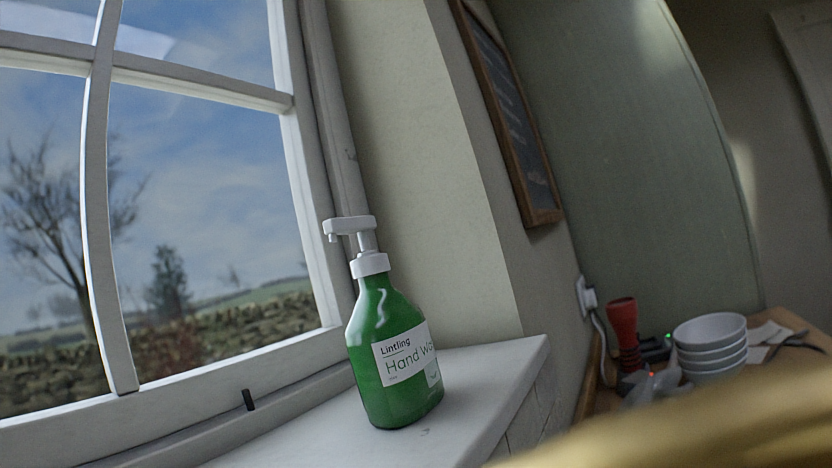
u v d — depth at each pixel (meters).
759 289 0.702
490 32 0.763
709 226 0.778
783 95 1.259
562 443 0.053
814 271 1.201
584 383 0.629
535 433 0.341
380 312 0.259
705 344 0.480
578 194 0.961
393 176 0.491
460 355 0.404
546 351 0.368
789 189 1.283
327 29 0.538
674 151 0.820
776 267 1.331
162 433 0.208
